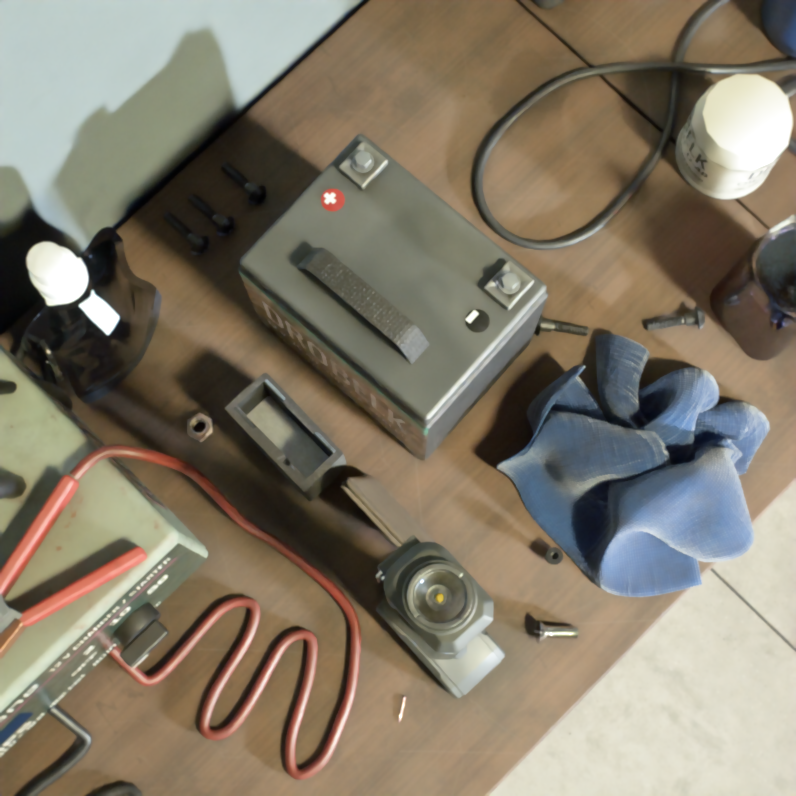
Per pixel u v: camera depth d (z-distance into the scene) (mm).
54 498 899
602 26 1156
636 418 1070
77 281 872
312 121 1142
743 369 1101
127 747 1050
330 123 1142
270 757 1047
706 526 1029
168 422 1096
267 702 1055
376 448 1091
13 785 1045
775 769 1914
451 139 1139
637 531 1064
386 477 1087
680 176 1131
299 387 1101
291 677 1058
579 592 1069
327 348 958
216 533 1079
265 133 1141
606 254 1119
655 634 1949
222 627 1066
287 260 946
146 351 1107
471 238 948
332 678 1058
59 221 1051
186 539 954
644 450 1028
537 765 1917
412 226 950
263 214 1128
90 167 1022
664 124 1140
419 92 1146
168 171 1136
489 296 940
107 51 911
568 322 1109
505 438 1092
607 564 1052
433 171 1134
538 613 1066
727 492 1019
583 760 1918
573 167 1133
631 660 1943
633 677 1938
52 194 1008
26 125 904
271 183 1133
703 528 1030
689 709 1930
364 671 1059
